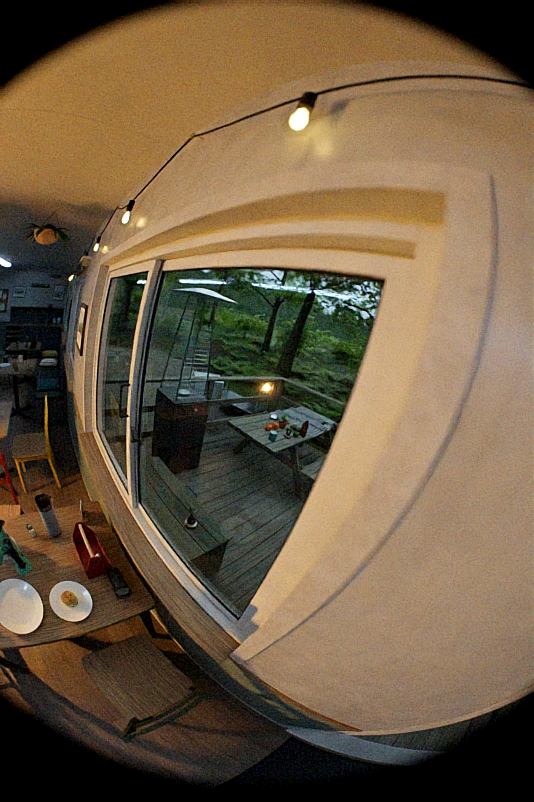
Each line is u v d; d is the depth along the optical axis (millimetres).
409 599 154
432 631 125
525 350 105
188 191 385
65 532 740
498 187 82
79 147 339
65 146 296
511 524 104
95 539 796
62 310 4778
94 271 1139
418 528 162
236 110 290
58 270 4218
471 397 138
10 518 587
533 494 94
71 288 3547
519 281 99
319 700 203
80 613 418
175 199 423
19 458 1226
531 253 84
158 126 348
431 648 116
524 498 100
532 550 81
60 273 4304
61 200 741
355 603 194
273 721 334
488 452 128
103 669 307
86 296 1284
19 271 3293
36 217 877
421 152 119
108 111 211
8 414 1243
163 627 883
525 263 91
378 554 184
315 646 225
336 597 210
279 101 213
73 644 459
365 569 191
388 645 154
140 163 558
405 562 165
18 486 1313
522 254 90
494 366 124
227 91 226
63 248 1988
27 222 914
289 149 219
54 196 665
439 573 140
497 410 124
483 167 83
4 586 275
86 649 480
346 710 152
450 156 101
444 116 77
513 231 90
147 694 277
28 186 449
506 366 117
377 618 173
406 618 150
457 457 145
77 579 558
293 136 211
